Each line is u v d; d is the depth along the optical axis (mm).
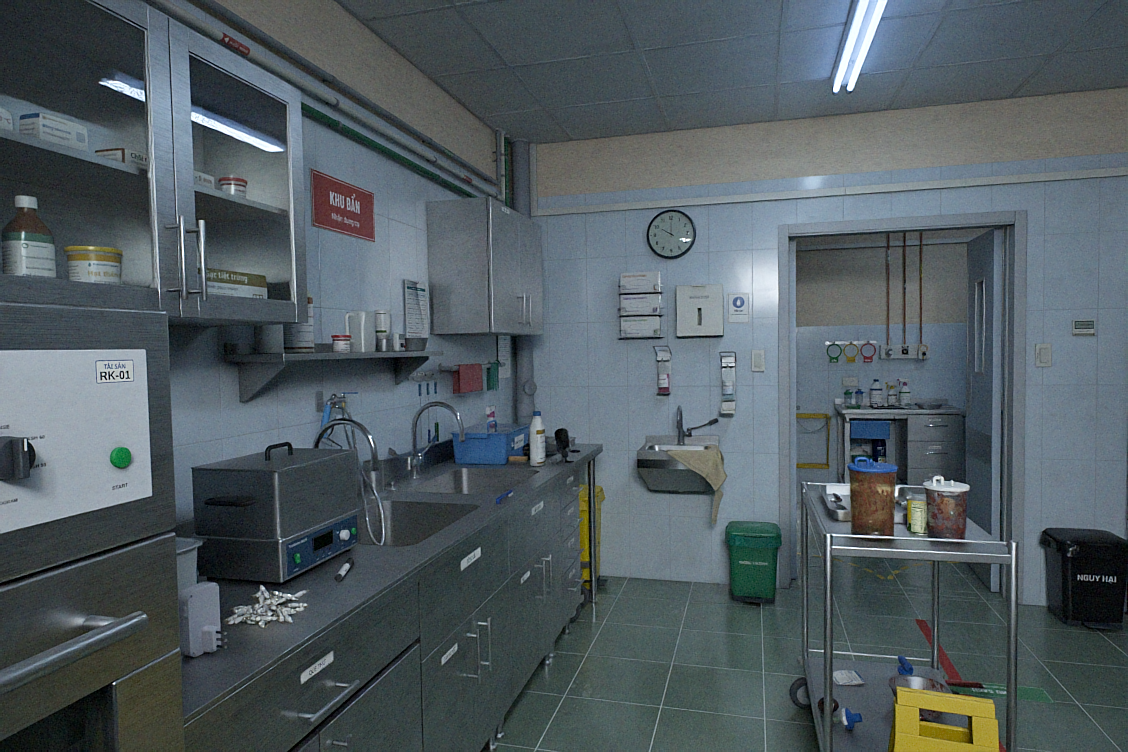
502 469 3190
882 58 3200
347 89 2578
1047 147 3718
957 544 2019
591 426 4432
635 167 4286
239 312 1638
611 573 4442
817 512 2293
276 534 1618
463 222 3248
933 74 3402
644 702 2857
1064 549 3515
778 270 4087
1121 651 3245
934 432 5624
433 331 3312
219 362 2013
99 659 795
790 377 4259
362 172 2756
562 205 4415
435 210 3281
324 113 2514
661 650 3343
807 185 4034
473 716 2207
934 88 3591
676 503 4314
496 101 3667
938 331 6062
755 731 2628
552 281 4454
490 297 3233
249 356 2007
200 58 1532
